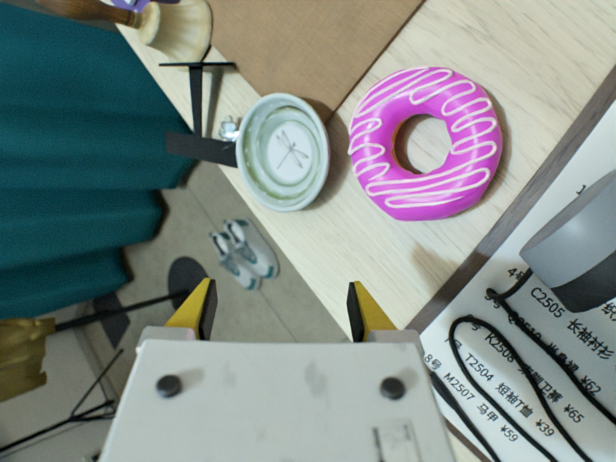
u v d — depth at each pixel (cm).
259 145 32.2
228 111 35.6
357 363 9.1
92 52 92.4
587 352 20.3
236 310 146.5
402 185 23.4
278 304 133.6
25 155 88.3
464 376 25.2
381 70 26.5
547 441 22.0
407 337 11.6
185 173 154.7
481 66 22.6
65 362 216.7
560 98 20.1
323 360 9.1
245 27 32.7
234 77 34.7
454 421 25.8
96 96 106.8
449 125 21.8
